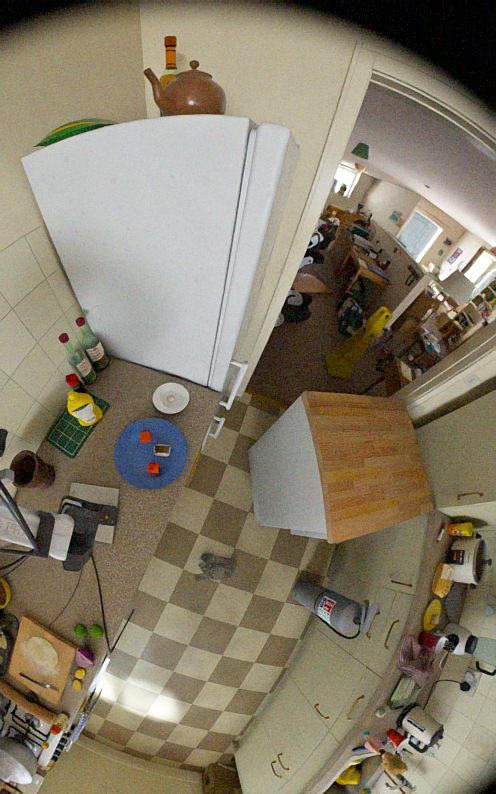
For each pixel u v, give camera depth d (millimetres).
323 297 2516
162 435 760
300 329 2202
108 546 644
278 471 1129
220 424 1179
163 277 441
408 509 644
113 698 1003
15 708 379
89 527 287
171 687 1068
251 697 1012
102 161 181
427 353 1599
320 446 739
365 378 1999
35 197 250
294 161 211
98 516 341
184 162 175
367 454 728
